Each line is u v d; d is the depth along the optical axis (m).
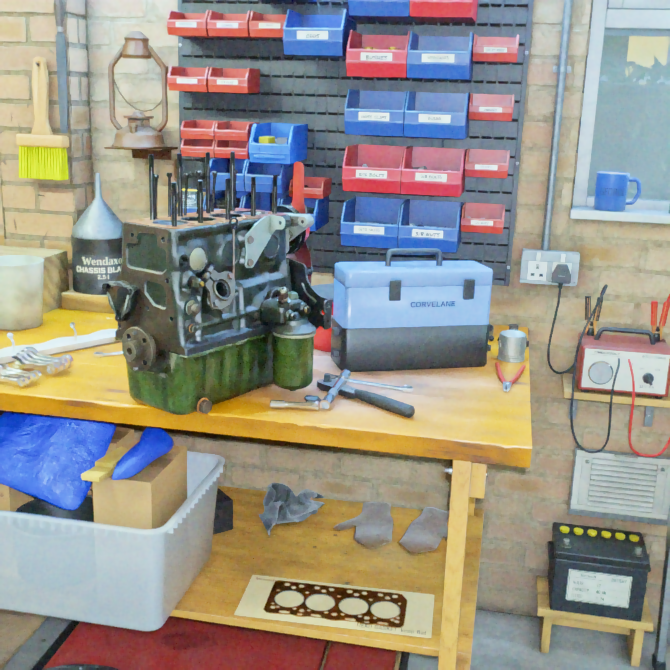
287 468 2.607
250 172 2.258
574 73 2.171
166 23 2.348
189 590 1.988
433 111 2.245
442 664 1.725
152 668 2.121
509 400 1.756
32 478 1.891
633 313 2.290
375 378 1.868
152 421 1.659
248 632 2.276
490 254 2.317
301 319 1.686
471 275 1.910
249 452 2.620
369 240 2.183
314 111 2.328
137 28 2.368
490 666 2.331
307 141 2.332
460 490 1.625
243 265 1.659
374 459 2.543
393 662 2.147
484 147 2.251
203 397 1.622
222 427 1.632
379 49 2.233
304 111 2.323
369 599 1.969
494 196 2.277
